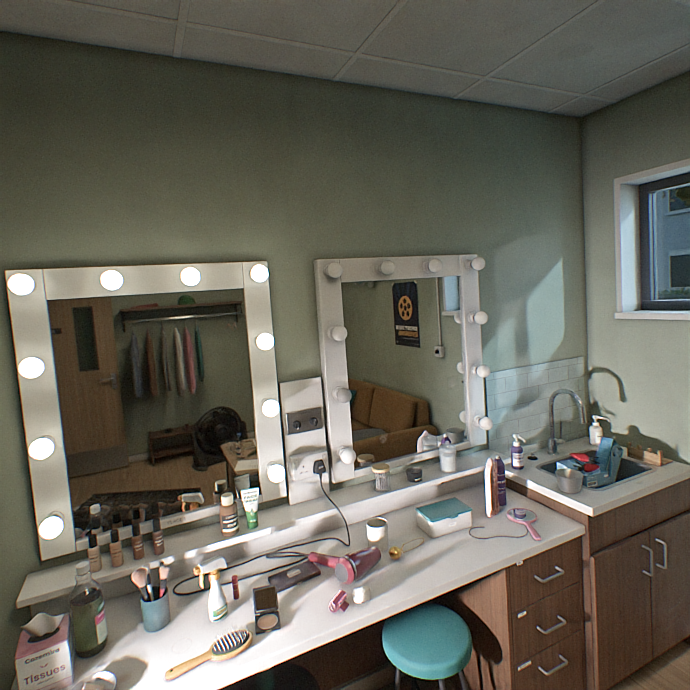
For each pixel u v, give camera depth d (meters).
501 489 1.924
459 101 2.044
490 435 2.189
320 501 1.754
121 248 1.478
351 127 1.818
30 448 1.292
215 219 1.604
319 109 1.756
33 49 1.354
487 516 1.853
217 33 1.412
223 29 1.391
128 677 1.165
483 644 1.746
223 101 1.599
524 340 2.274
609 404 2.398
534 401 2.308
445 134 2.018
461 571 1.507
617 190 2.248
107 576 1.363
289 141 1.709
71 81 1.400
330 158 1.784
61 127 1.393
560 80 1.926
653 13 1.479
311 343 1.780
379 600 1.393
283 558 1.653
